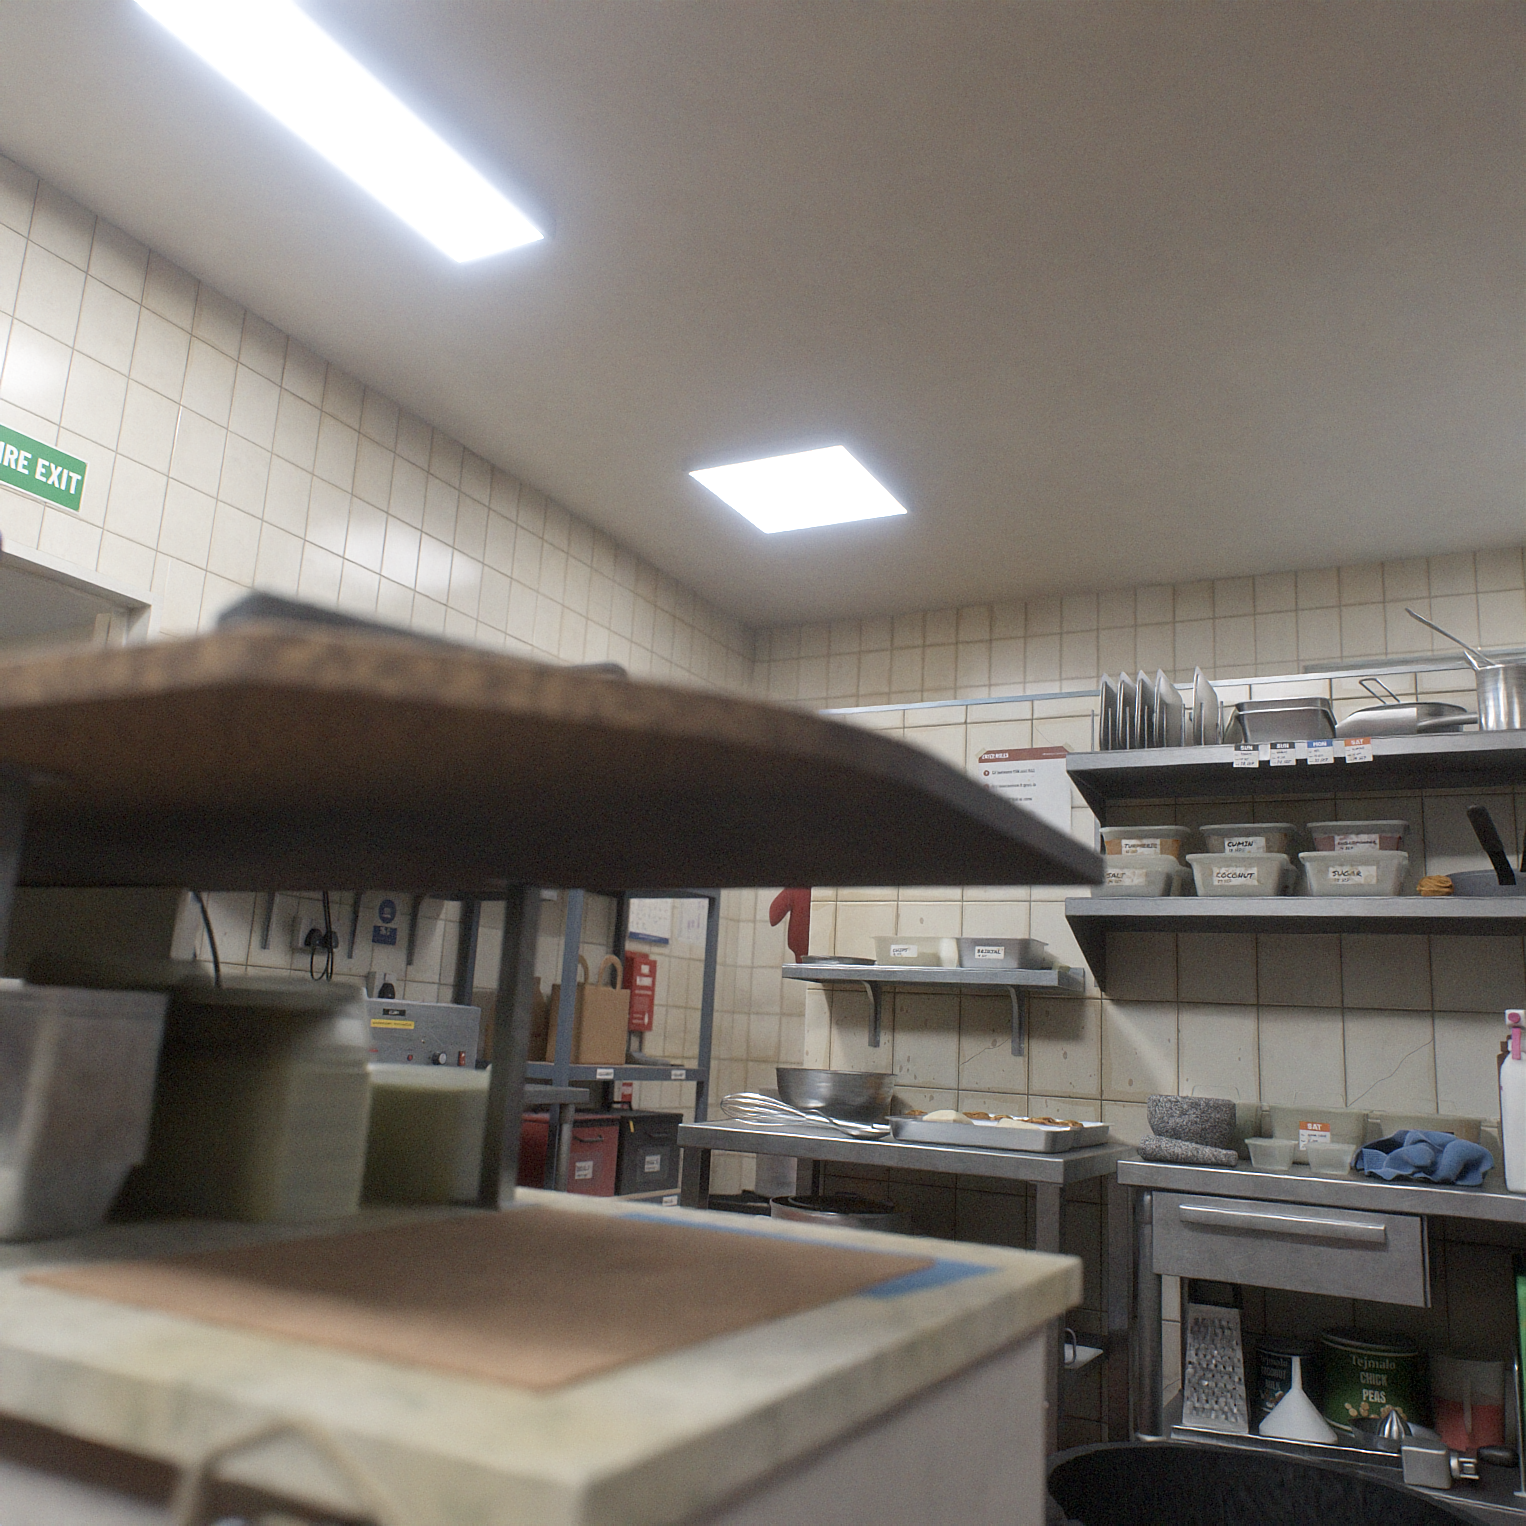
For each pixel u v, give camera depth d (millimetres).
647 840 957
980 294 3402
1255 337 3529
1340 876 2308
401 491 4183
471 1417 541
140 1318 681
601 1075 4192
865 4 2480
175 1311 688
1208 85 2635
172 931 1494
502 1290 784
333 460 3934
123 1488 603
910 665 5845
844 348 3702
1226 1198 2135
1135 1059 2687
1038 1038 2788
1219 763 2425
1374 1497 1896
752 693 6199
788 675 6128
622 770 710
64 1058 882
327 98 2746
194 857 1222
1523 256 3120
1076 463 4332
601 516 5000
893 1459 770
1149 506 4632
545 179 3042
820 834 886
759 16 2524
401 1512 462
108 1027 911
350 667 574
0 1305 692
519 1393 581
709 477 4487
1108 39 2531
